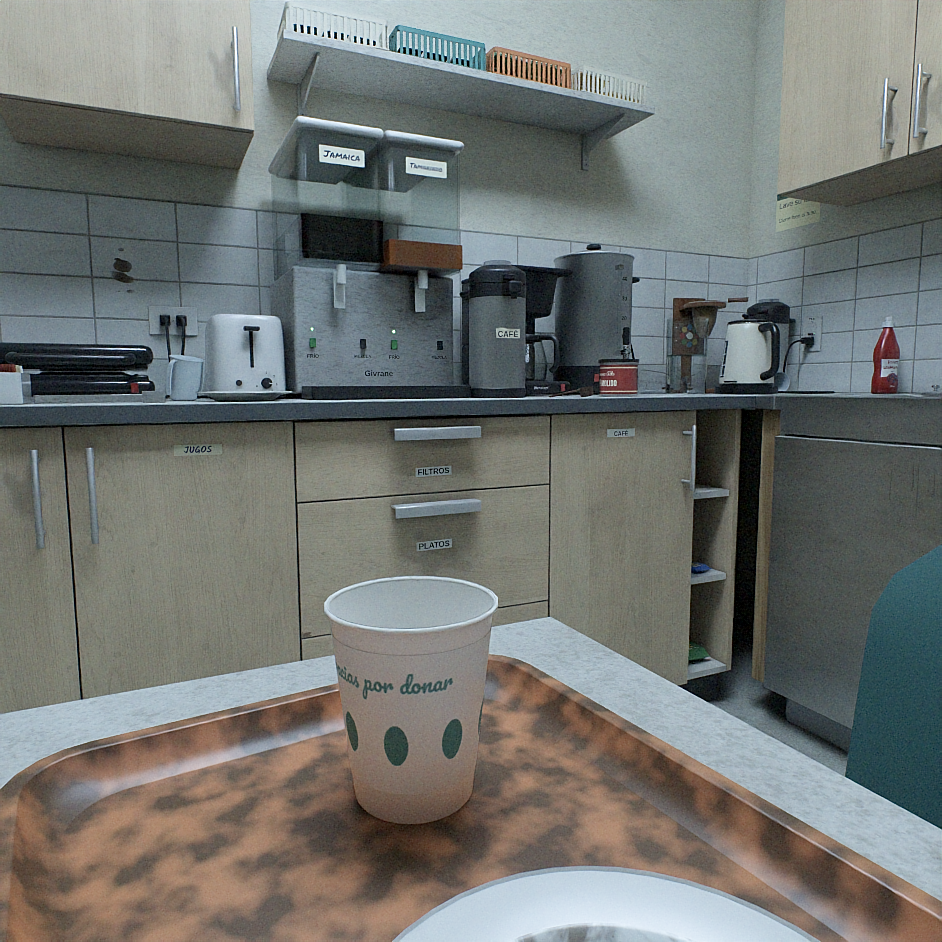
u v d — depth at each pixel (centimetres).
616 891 22.9
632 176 234.2
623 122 213.4
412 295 167.9
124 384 145.9
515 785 31.9
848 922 23.4
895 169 184.1
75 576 123.5
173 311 177.5
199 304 180.5
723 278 254.9
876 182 195.9
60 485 121.1
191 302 179.6
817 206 232.3
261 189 184.7
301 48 165.8
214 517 132.5
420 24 198.4
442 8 200.6
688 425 180.2
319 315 158.9
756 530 262.9
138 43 143.4
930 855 27.6
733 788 28.8
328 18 187.6
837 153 190.3
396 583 34.2
